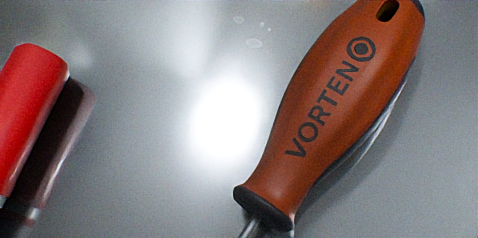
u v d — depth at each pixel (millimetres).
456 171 141
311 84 128
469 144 143
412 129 146
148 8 171
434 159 143
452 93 149
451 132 145
